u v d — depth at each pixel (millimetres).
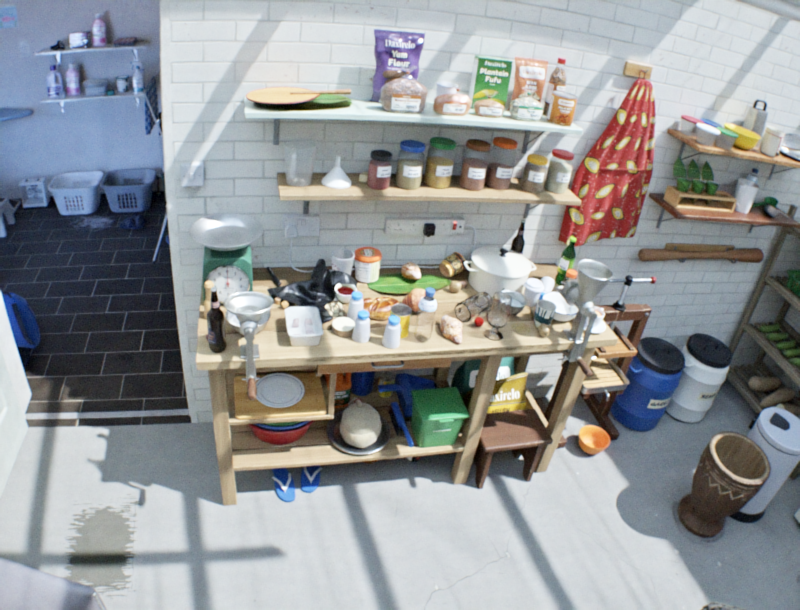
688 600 2207
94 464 2543
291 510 2493
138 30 4240
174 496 2469
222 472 2341
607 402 3060
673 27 2171
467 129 2284
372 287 2392
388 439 2542
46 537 2173
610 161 2413
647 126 2329
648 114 2297
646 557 2404
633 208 2586
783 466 2353
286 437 2427
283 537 2371
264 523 2418
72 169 4755
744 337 3441
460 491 2675
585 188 2477
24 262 3894
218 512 2433
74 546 2167
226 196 2236
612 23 2124
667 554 2418
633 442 3030
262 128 2115
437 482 2709
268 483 2602
